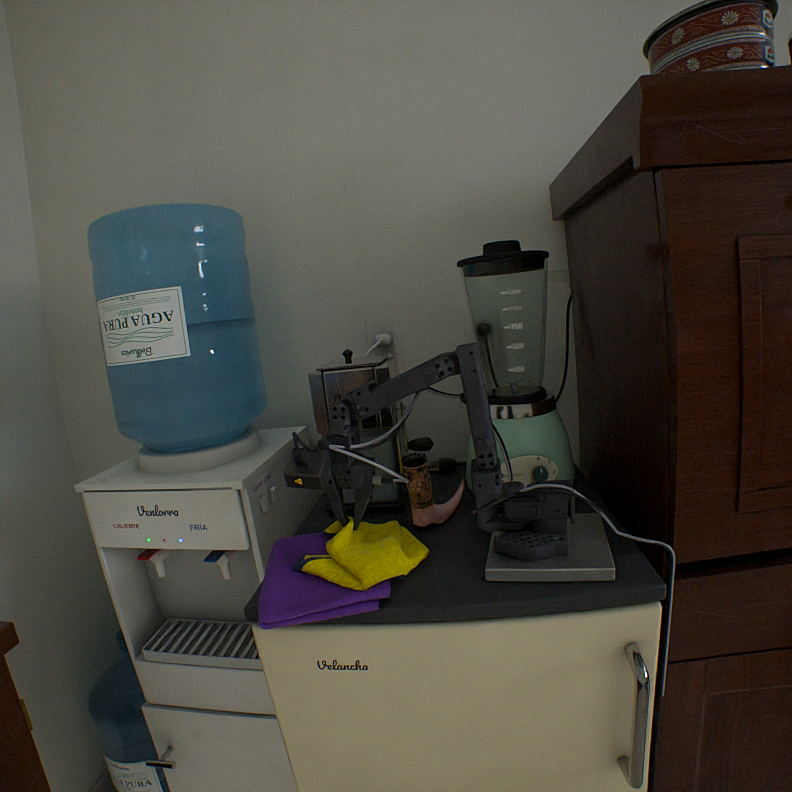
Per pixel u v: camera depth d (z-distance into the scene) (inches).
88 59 36.83
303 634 19.72
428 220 36.27
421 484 25.42
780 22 30.93
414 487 25.48
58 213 39.30
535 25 33.01
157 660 28.48
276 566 22.01
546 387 37.28
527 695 19.13
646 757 19.14
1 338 35.85
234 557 31.00
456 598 19.22
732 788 21.82
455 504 27.71
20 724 17.68
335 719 20.37
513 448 26.62
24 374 38.04
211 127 36.76
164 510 26.35
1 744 16.82
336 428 21.68
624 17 32.17
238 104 36.25
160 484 26.13
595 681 18.71
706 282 18.21
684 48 21.14
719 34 20.01
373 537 24.75
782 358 18.28
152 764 27.97
